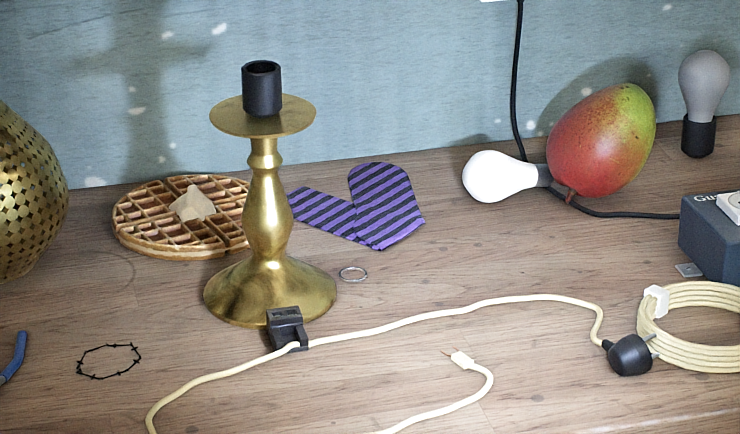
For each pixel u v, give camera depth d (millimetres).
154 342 1564
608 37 1948
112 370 1521
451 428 1433
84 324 1595
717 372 1509
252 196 1577
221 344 1559
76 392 1489
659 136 1977
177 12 1802
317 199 1827
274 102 1530
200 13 1809
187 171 1890
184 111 1856
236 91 1861
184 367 1524
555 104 1971
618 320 1594
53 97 1811
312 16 1843
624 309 1613
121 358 1539
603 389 1487
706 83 1860
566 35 1933
